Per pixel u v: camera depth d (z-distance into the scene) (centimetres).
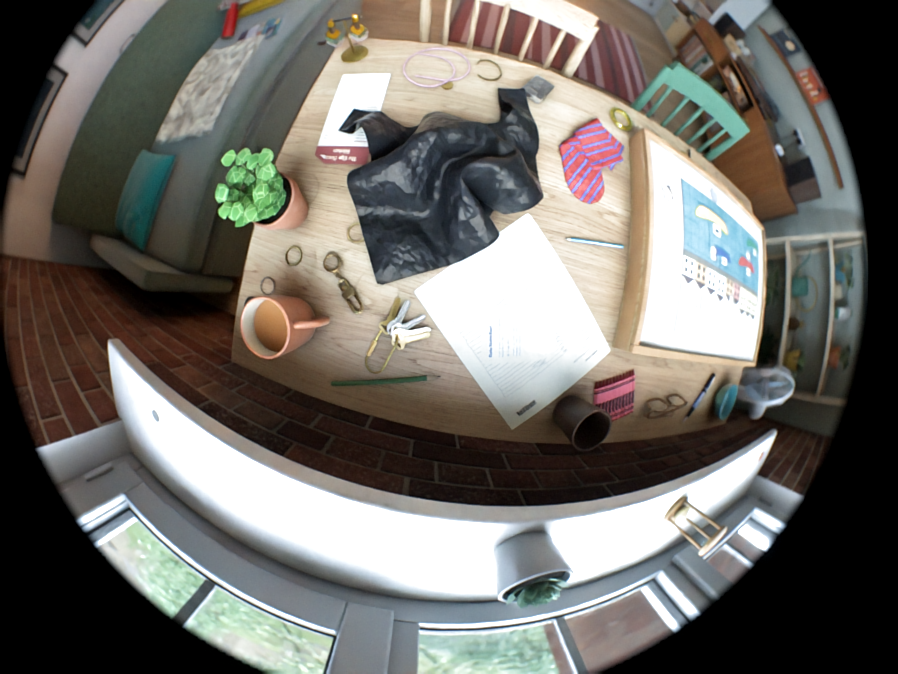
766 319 74.5
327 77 41.9
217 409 40.3
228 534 17.6
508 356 38.5
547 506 21.0
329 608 11.4
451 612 14.7
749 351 33.5
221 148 73.7
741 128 30.7
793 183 38.6
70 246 41.6
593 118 41.5
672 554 14.2
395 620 12.4
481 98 41.5
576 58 41.7
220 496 18.3
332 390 38.1
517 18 125.1
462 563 18.1
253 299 29.7
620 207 40.3
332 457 42.5
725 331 33.8
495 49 49.4
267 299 29.9
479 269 39.4
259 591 9.5
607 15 130.0
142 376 19.6
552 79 42.1
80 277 43.5
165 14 34.8
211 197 76.2
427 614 14.1
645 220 35.6
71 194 31.8
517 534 18.5
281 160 40.6
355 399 38.0
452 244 37.6
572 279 39.4
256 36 73.4
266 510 18.4
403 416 37.9
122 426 18.0
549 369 38.4
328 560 17.9
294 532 18.3
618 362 38.4
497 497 38.7
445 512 19.7
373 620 11.1
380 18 125.0
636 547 17.4
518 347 38.5
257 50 75.8
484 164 31.1
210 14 63.2
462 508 20.6
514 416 37.8
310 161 40.6
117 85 35.3
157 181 63.3
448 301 39.1
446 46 42.5
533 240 39.7
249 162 27.2
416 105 41.3
